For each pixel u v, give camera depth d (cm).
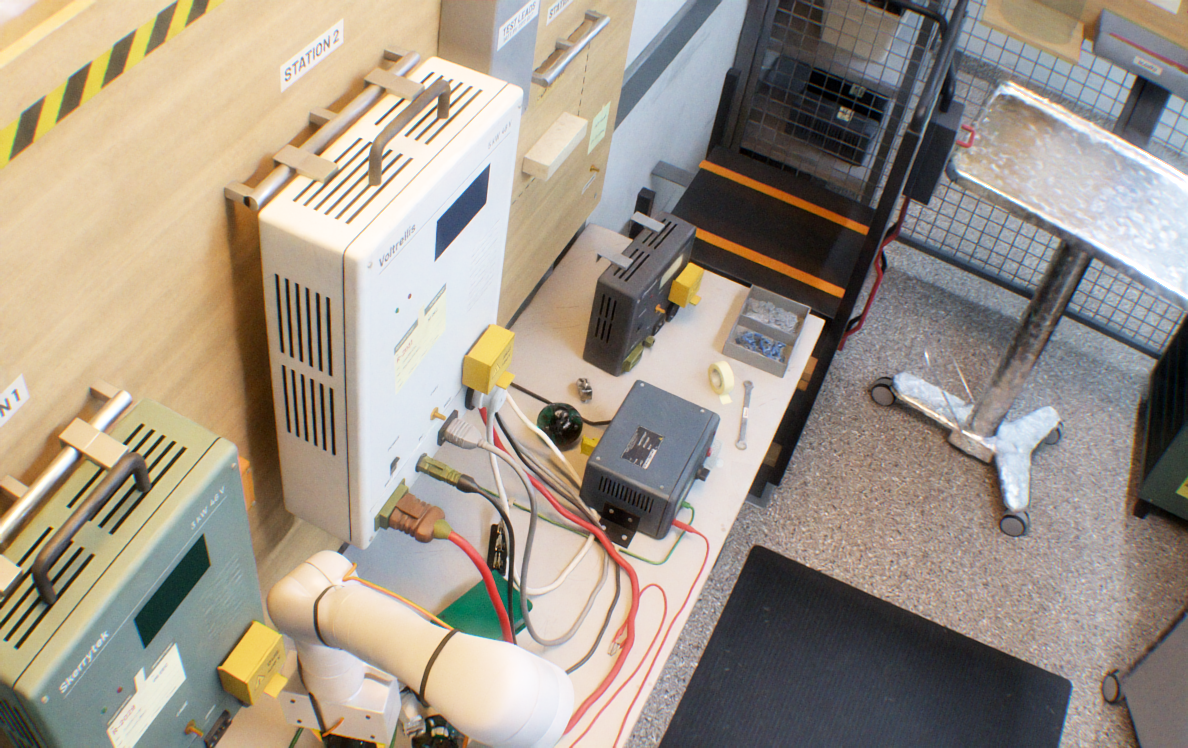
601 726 157.4
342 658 127.4
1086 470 309.1
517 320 208.1
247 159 99.9
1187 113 409.7
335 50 106.1
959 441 302.9
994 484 301.6
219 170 96.3
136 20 76.9
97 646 78.5
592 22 173.9
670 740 241.7
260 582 141.6
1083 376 335.2
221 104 92.2
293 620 118.0
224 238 101.8
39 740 79.6
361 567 170.0
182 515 84.4
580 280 217.0
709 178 275.5
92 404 91.8
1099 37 259.4
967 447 302.5
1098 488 305.0
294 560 149.7
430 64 114.4
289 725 151.3
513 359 201.7
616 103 205.7
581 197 209.9
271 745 148.9
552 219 198.3
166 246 93.4
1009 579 280.6
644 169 282.9
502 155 115.4
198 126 90.5
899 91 331.0
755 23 321.8
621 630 167.5
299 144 107.5
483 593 164.2
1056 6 275.1
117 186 83.5
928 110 208.6
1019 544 288.6
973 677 259.5
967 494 298.1
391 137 98.9
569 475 186.3
